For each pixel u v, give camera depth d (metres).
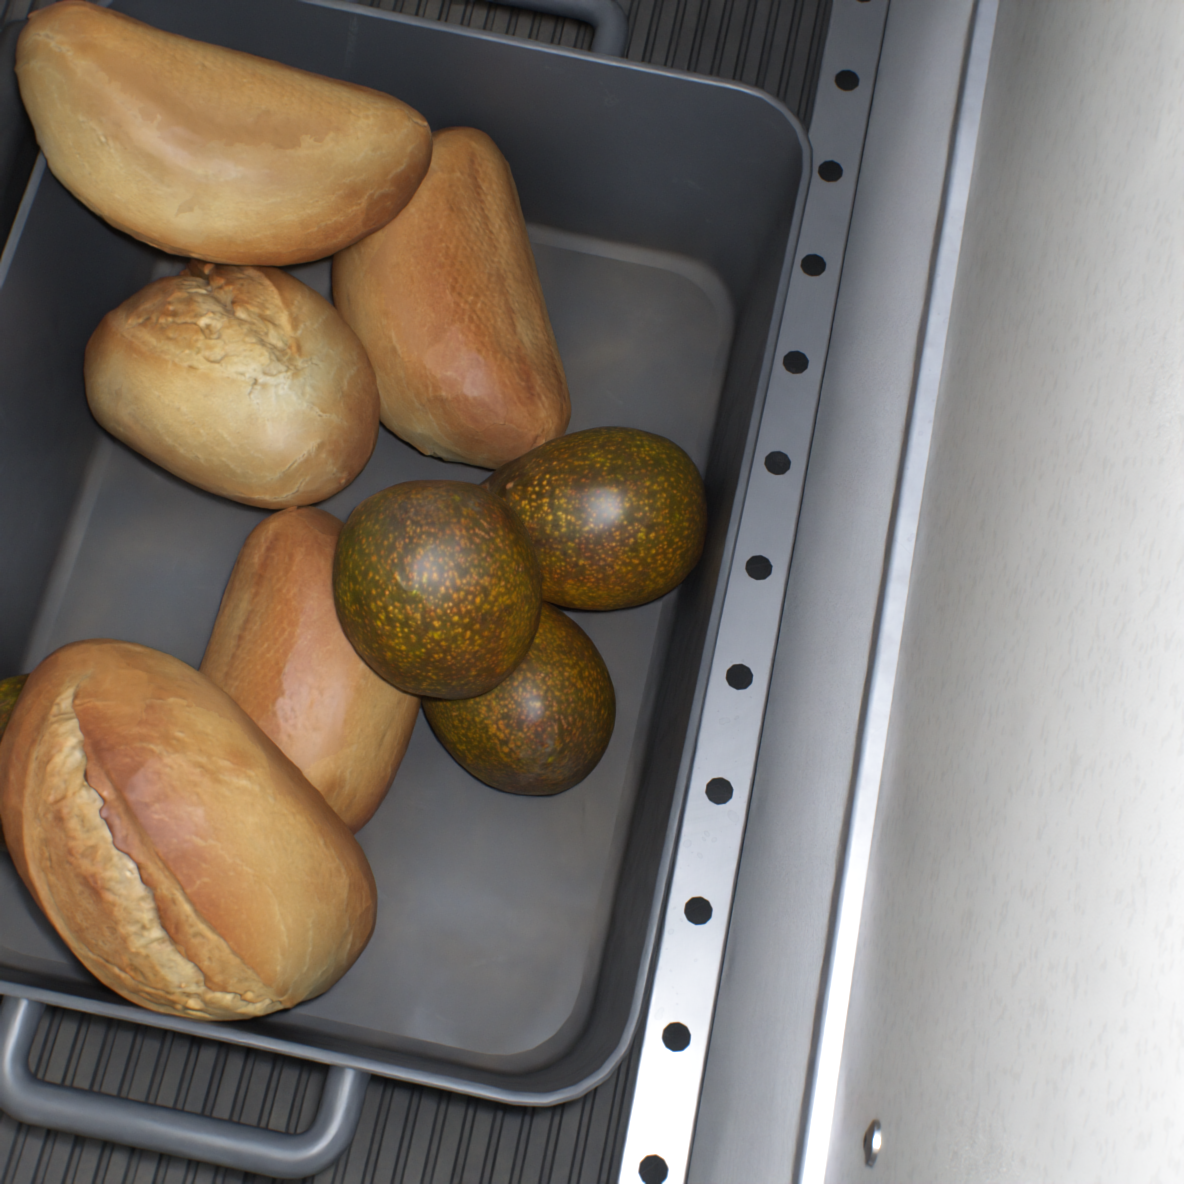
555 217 0.824
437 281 0.720
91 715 0.590
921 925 0.324
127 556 0.779
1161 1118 0.178
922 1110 0.292
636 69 0.725
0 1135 0.705
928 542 0.406
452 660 0.625
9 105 0.758
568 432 0.803
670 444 0.712
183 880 0.578
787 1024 0.471
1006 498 0.322
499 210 0.755
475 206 0.744
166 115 0.650
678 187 0.786
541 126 0.769
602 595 0.704
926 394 0.441
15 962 0.720
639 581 0.701
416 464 0.796
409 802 0.747
